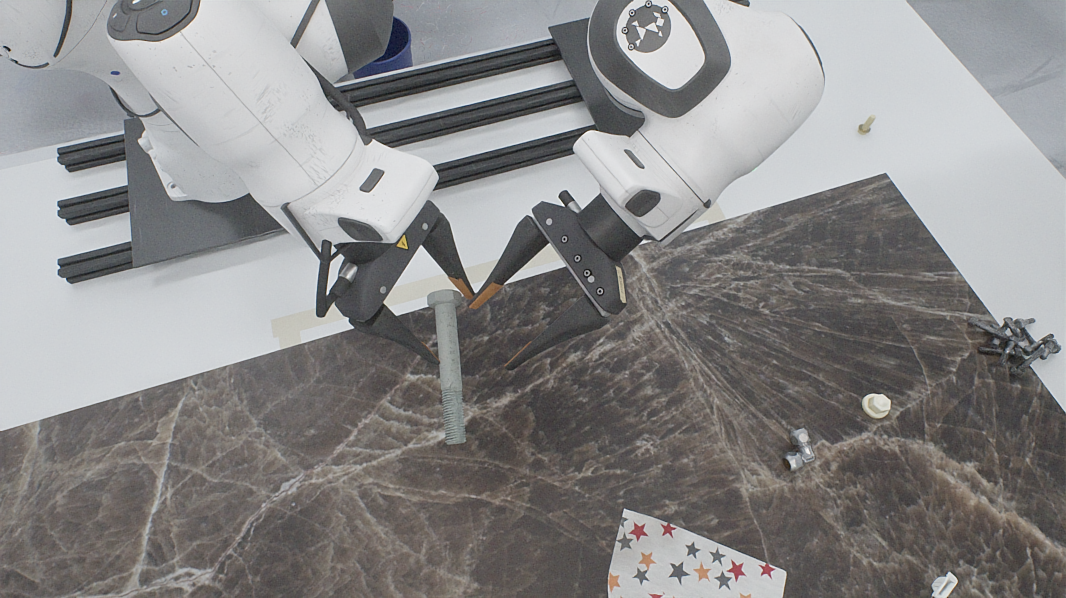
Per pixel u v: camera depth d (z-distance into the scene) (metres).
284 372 0.849
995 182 1.022
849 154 1.043
